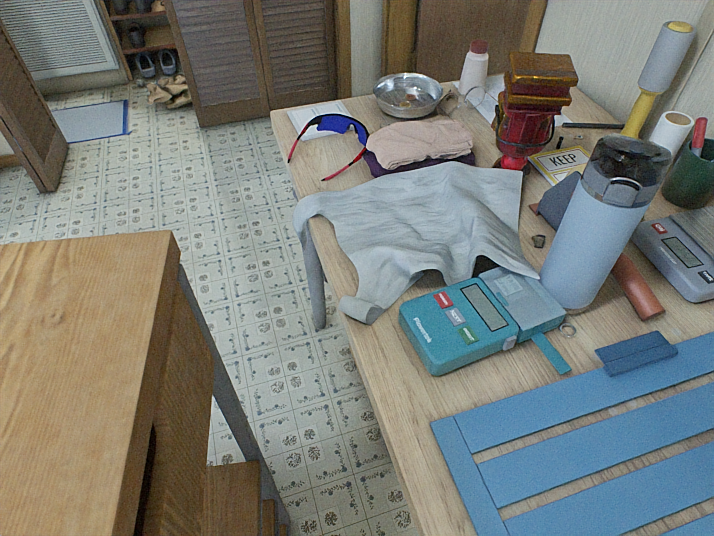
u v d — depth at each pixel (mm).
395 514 1201
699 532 482
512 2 2211
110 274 425
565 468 525
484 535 481
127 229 1891
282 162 2188
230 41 2115
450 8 2151
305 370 1472
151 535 353
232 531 747
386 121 1009
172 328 431
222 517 760
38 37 2338
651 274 723
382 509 1208
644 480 516
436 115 1025
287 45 2209
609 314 673
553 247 627
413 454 542
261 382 1445
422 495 513
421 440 553
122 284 417
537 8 1171
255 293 1675
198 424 477
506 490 509
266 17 2098
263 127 2383
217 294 1672
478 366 618
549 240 772
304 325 1584
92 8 2322
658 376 600
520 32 2332
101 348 374
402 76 1067
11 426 332
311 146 948
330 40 2247
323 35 2224
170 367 411
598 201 529
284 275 1731
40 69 2439
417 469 531
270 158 2208
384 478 1259
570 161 902
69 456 318
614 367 599
